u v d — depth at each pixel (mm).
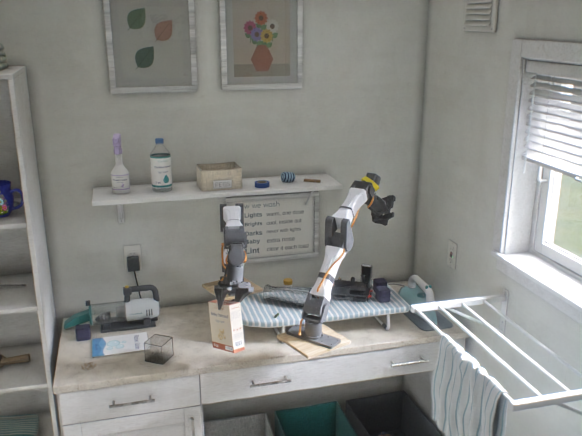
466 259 2695
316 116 2851
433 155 2906
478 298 2395
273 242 2960
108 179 2691
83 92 2567
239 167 2668
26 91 2444
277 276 3026
